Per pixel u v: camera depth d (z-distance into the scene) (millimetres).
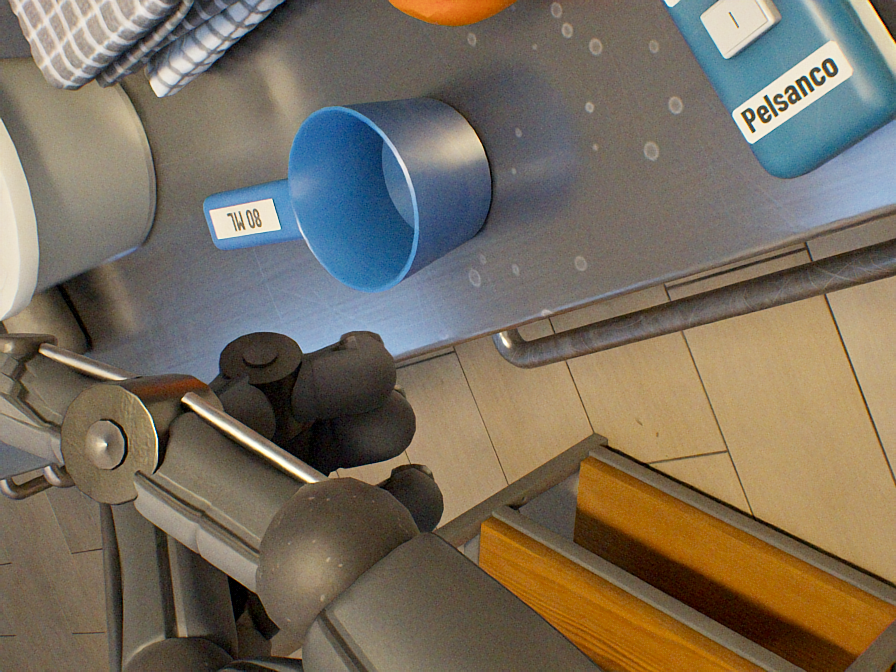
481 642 122
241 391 171
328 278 486
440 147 389
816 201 327
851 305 1319
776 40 297
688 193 355
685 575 1525
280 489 136
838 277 474
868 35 288
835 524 1424
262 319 527
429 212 381
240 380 172
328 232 424
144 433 138
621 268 381
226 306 543
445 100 410
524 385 1710
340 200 429
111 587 150
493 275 421
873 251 463
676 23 317
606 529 1596
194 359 577
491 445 1800
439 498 197
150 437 138
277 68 466
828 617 1393
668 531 1521
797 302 1364
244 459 139
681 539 1510
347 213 430
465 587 127
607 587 1365
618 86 360
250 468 138
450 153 391
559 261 398
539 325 1653
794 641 1438
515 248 410
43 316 626
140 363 615
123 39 431
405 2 348
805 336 1371
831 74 289
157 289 580
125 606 145
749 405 1455
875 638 1357
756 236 344
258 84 477
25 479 3060
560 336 591
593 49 362
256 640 181
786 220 336
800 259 1344
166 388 144
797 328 1375
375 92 433
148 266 579
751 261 1389
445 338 449
